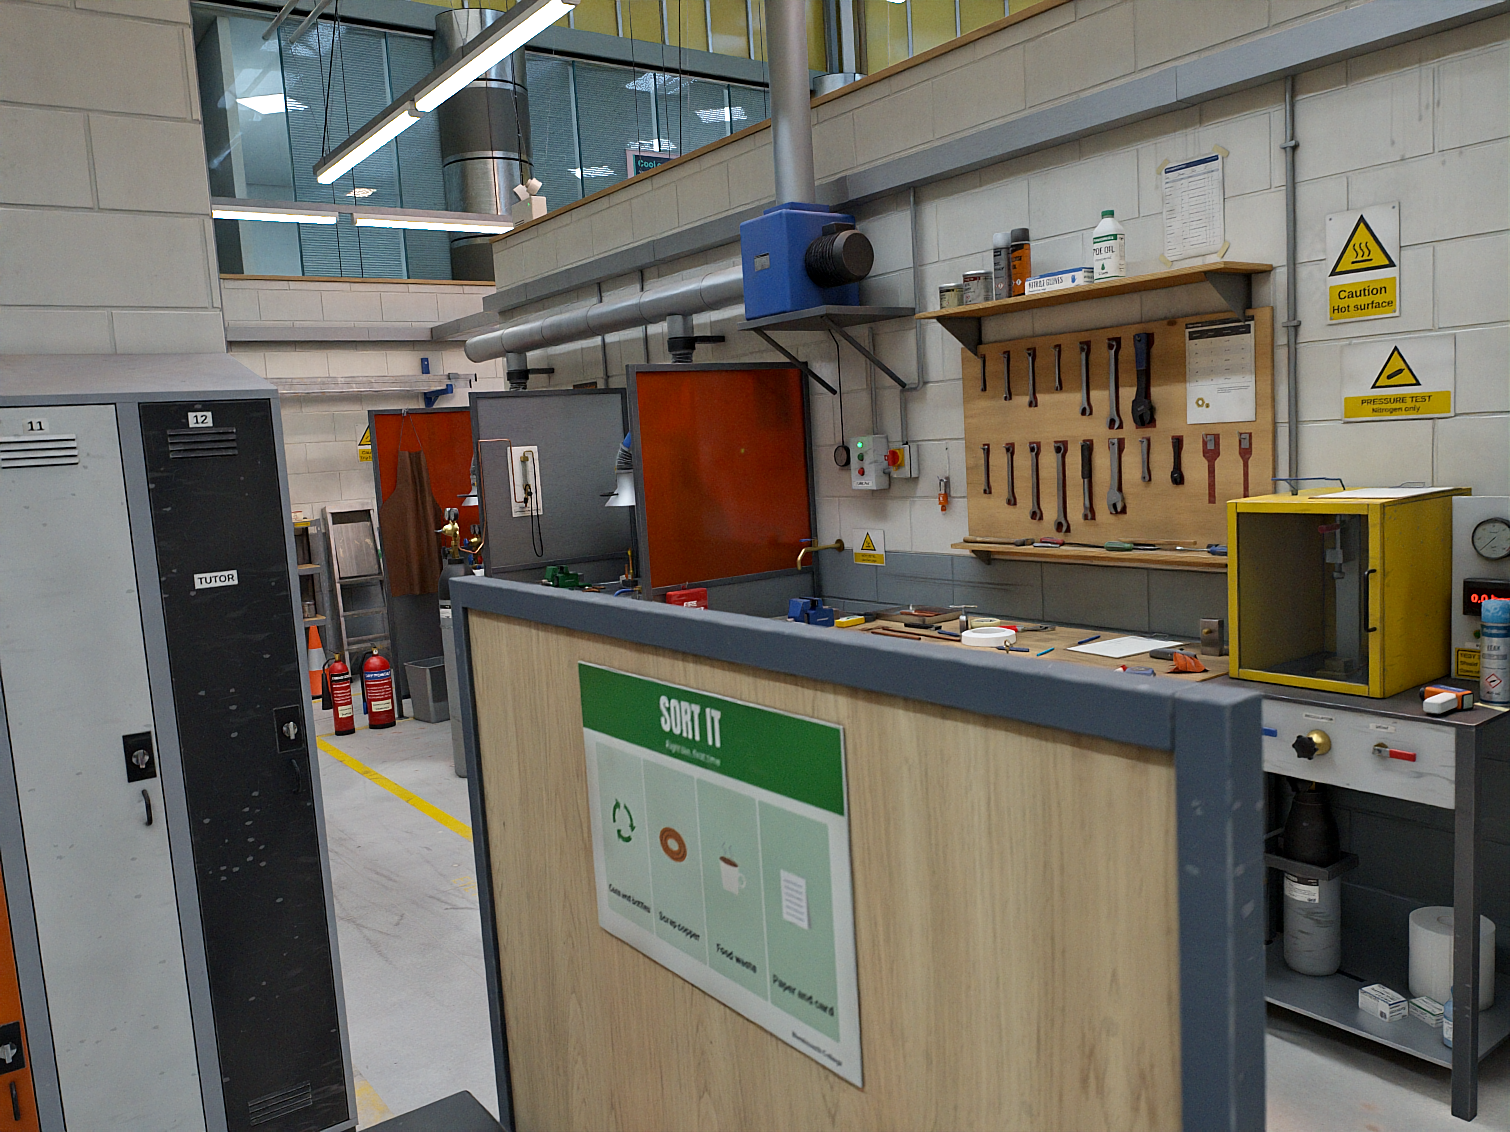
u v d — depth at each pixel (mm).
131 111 2746
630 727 1344
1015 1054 910
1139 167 3718
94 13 2692
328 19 11013
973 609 4531
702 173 5637
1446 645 2962
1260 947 752
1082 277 3728
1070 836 840
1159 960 789
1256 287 3447
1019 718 853
